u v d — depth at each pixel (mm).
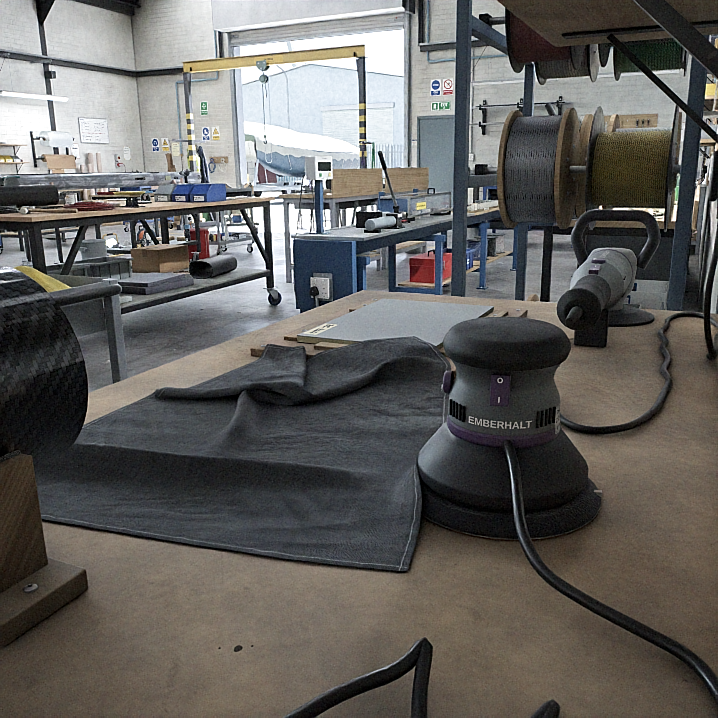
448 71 13231
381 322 1041
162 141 16442
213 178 16086
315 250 4200
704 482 556
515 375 478
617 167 2190
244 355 957
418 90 13564
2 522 393
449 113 13417
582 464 513
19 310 424
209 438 659
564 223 2364
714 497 531
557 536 476
